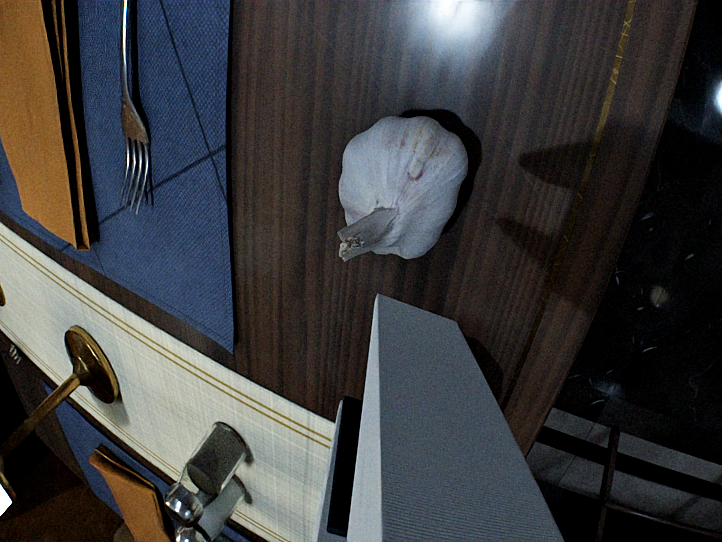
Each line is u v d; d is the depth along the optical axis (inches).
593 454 45.09
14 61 10.85
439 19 6.86
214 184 10.00
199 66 8.84
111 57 9.70
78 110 10.89
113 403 18.34
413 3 6.90
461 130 7.54
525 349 8.88
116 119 10.51
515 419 9.74
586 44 6.13
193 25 8.46
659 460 41.99
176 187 10.60
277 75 8.39
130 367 15.88
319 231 9.59
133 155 10.65
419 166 6.45
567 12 6.04
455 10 6.70
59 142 10.97
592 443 44.52
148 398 16.33
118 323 14.79
